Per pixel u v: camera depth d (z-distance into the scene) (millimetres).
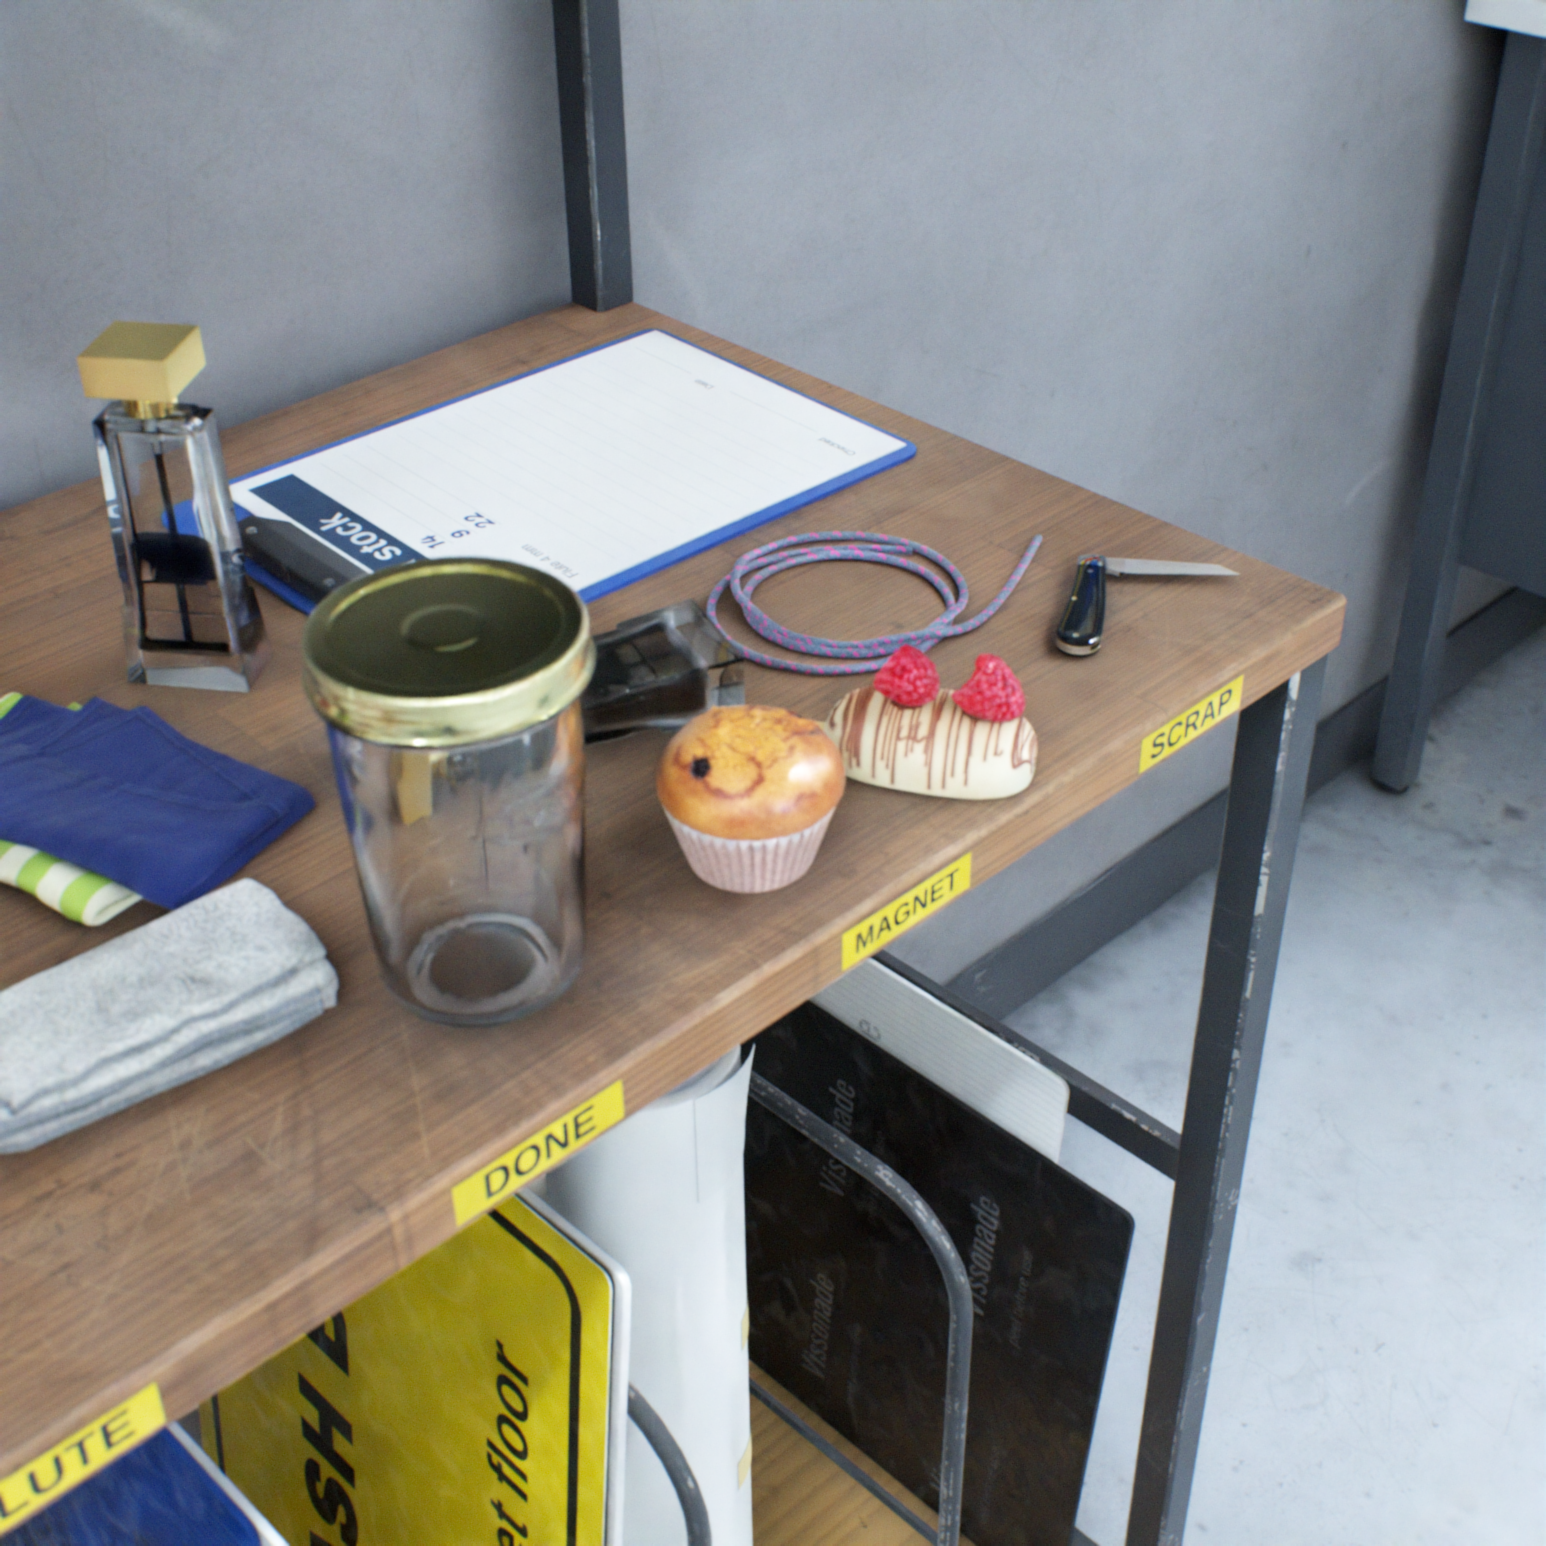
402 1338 1129
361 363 1252
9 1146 715
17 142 1049
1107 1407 1748
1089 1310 1346
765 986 795
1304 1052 2096
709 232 1410
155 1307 662
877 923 832
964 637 985
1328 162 1926
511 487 1105
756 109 1395
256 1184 705
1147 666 963
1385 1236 1897
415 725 675
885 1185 1108
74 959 771
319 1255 680
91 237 1097
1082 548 1053
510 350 1259
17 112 1042
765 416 1171
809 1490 1556
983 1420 1463
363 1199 699
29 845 828
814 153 1450
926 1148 1413
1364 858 2352
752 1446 1589
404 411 1192
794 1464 1575
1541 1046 2099
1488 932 2244
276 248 1178
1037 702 939
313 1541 1321
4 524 1087
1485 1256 1877
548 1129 735
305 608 1008
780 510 1083
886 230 1535
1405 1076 2066
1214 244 1848
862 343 1567
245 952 773
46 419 1121
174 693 954
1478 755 2514
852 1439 1587
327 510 1087
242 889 805
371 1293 1139
